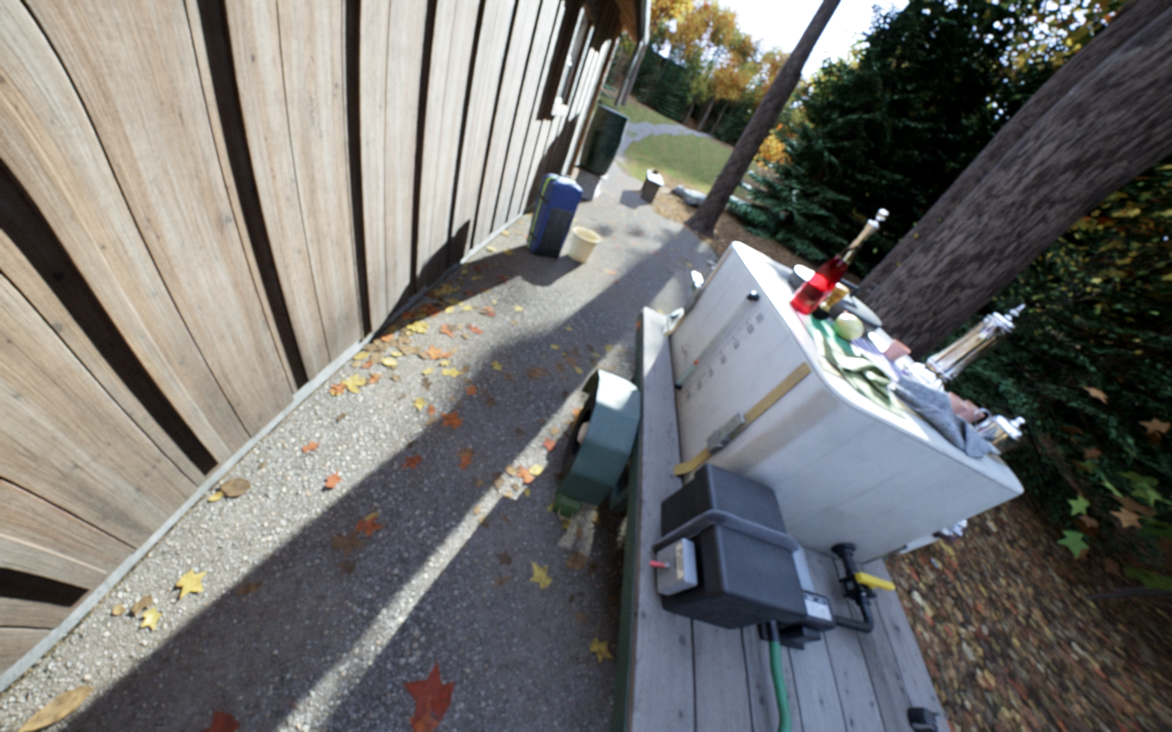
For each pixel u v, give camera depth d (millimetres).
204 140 580
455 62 1283
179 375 724
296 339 1075
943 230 1616
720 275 1313
